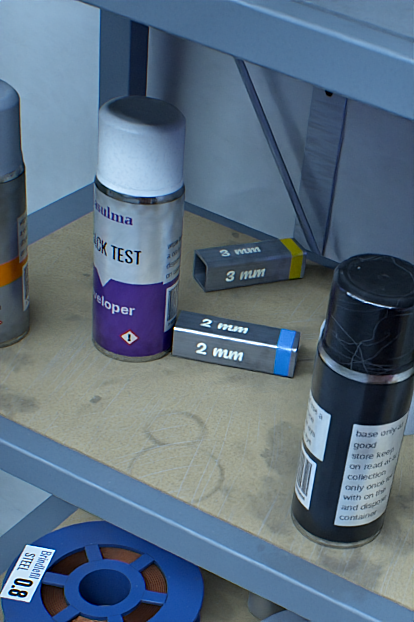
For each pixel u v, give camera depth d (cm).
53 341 88.0
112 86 104.5
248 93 102.3
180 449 80.4
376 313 64.0
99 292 84.9
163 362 88.5
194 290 98.0
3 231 80.3
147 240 81.3
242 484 78.6
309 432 71.4
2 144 76.7
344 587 72.7
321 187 107.2
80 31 110.2
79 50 111.4
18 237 81.9
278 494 78.5
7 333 85.6
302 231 110.7
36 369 84.7
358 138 103.2
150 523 75.5
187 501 76.2
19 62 115.4
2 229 80.1
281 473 80.4
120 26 100.8
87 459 77.9
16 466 78.5
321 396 68.9
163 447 80.2
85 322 90.9
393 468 73.4
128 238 80.9
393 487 81.5
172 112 79.5
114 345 86.8
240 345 88.2
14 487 152.8
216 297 97.8
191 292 97.6
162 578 114.1
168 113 79.2
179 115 79.0
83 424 80.6
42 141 119.4
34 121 118.5
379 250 108.4
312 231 110.2
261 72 104.0
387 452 71.2
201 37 54.8
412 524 78.7
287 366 89.2
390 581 73.7
